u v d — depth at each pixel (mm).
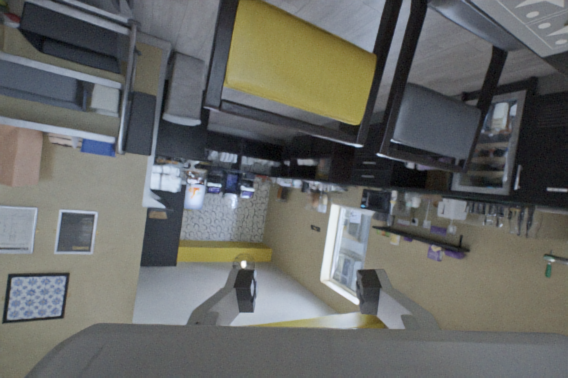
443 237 2915
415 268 3157
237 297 145
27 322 1966
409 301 125
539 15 320
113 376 94
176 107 2405
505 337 97
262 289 4695
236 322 3505
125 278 2221
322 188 4134
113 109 1717
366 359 93
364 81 689
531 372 85
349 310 3996
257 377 90
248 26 543
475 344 95
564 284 2078
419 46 1751
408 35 792
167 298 3871
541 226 2232
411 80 2258
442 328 2816
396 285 3352
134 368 96
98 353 102
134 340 106
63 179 1986
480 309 2539
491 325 2452
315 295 4748
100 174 2084
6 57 1394
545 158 1794
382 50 696
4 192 1851
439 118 888
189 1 1636
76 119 1990
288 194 6011
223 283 4706
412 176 3050
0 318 1898
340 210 4710
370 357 93
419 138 875
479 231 2620
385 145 842
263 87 584
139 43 2125
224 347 101
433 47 1740
